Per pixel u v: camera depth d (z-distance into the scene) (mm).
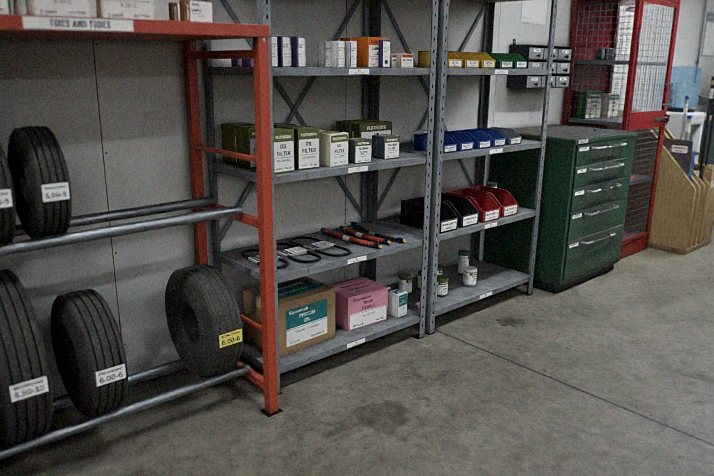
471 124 3795
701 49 5815
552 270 3772
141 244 2562
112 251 2490
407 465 2162
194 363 2427
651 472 2124
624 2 3974
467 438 2322
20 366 1789
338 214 3240
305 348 2773
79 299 2092
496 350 3043
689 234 4638
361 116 3202
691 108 5214
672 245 4661
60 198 1850
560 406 2543
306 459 2190
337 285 3064
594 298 3731
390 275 3603
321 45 2601
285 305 2645
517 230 3914
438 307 3254
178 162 2593
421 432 2359
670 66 4360
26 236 2260
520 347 3076
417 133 3310
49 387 1853
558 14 4157
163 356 2740
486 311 3523
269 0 2195
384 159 2822
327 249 2851
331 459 2191
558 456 2215
